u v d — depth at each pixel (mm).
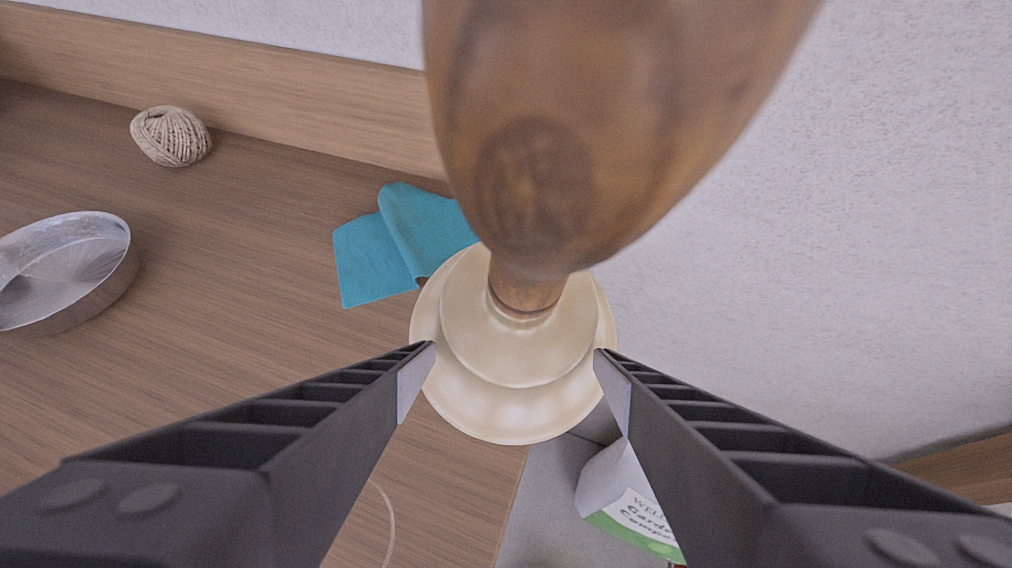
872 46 280
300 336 369
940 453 573
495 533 272
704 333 588
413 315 153
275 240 444
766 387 638
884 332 470
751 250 447
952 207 341
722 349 602
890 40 274
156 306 391
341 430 62
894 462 675
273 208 477
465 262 106
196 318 382
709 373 664
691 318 572
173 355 358
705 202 420
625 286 569
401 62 419
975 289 390
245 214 471
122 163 535
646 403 78
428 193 480
